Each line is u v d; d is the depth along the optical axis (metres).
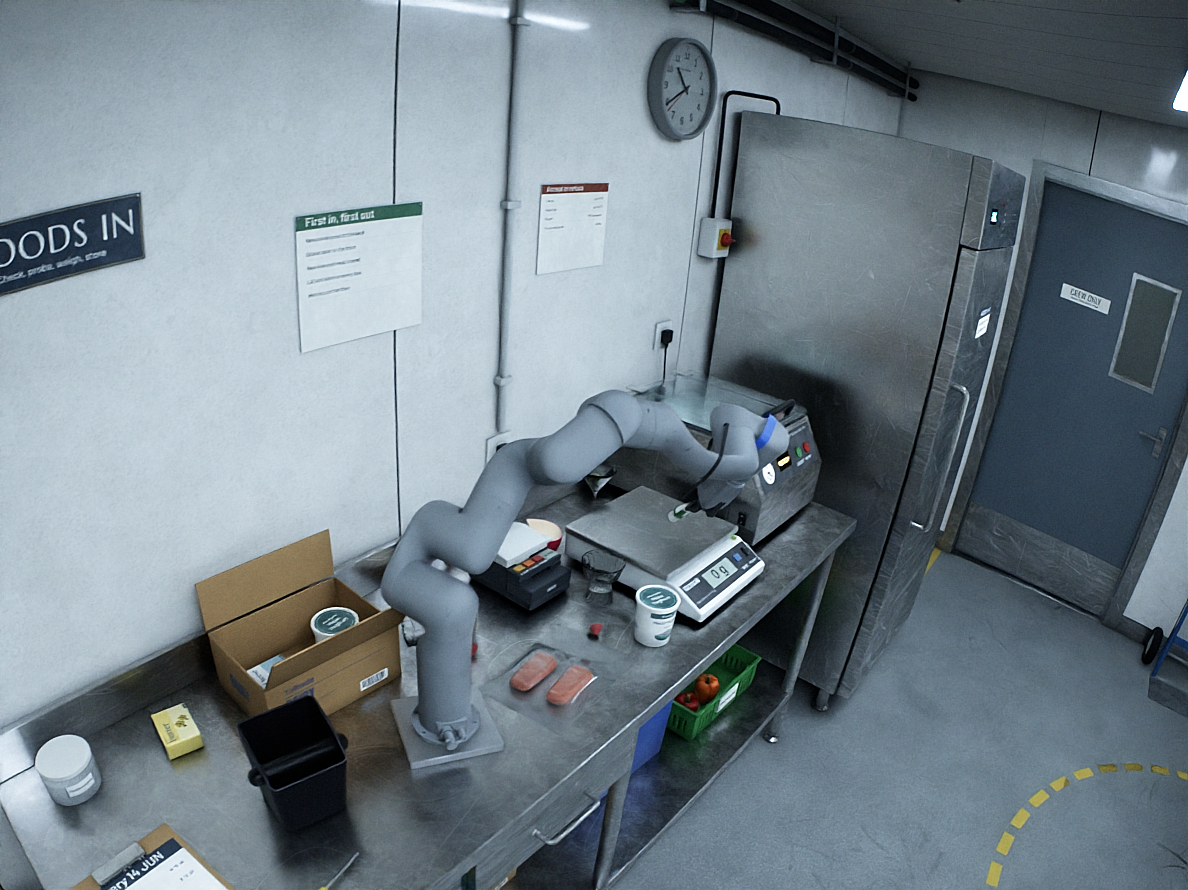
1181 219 2.446
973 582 3.699
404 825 1.238
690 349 2.494
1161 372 2.820
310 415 1.486
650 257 2.121
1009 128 2.833
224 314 1.250
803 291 2.242
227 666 1.401
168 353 1.200
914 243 1.943
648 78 1.783
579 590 1.845
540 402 2.017
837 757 2.639
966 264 1.865
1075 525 3.419
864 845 2.299
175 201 1.087
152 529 1.311
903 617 3.022
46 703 1.253
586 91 1.652
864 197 1.984
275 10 1.036
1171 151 2.365
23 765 1.227
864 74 2.557
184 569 1.398
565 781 1.352
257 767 1.147
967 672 3.069
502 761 1.374
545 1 1.432
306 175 1.246
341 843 1.196
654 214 2.052
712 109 1.972
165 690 1.438
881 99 2.944
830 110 2.607
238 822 1.209
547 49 1.506
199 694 1.461
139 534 1.293
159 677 1.416
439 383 1.717
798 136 2.032
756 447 1.398
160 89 0.970
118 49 0.883
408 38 1.251
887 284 2.051
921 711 2.854
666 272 2.211
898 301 2.050
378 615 1.348
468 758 1.376
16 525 1.097
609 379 2.212
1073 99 2.462
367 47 1.201
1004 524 3.707
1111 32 1.411
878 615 2.491
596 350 2.109
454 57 1.347
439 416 1.760
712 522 1.955
